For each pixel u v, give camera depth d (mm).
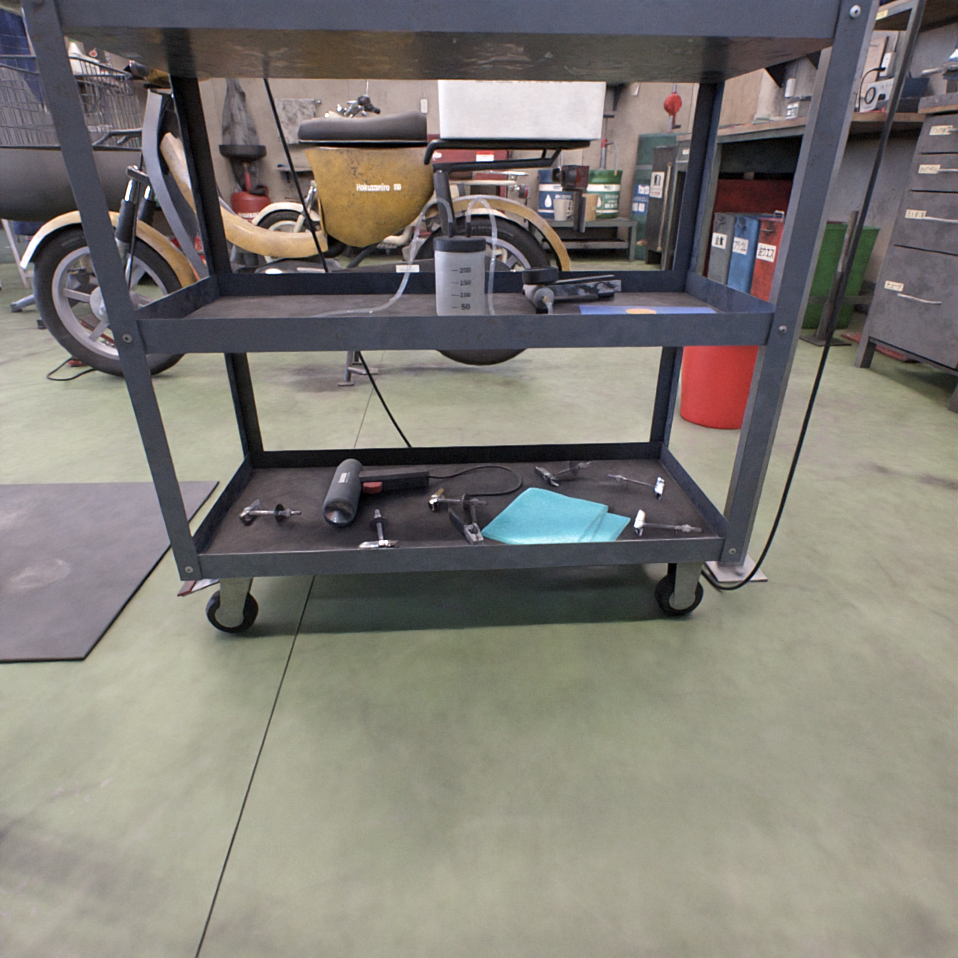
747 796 700
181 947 563
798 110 2640
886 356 2378
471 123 1648
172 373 2152
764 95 3983
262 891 607
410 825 668
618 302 964
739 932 576
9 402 1882
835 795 702
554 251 2058
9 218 2681
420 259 1961
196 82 877
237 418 1086
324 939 569
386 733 777
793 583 1062
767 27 597
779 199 3632
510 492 1068
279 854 640
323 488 1084
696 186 983
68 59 570
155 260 1909
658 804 691
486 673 870
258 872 623
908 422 1750
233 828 665
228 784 712
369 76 860
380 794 701
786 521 1250
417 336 715
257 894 604
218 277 997
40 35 561
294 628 954
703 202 975
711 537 942
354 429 1688
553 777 721
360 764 736
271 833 660
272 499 1047
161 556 1121
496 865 630
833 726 789
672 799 697
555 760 742
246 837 656
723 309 910
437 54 697
